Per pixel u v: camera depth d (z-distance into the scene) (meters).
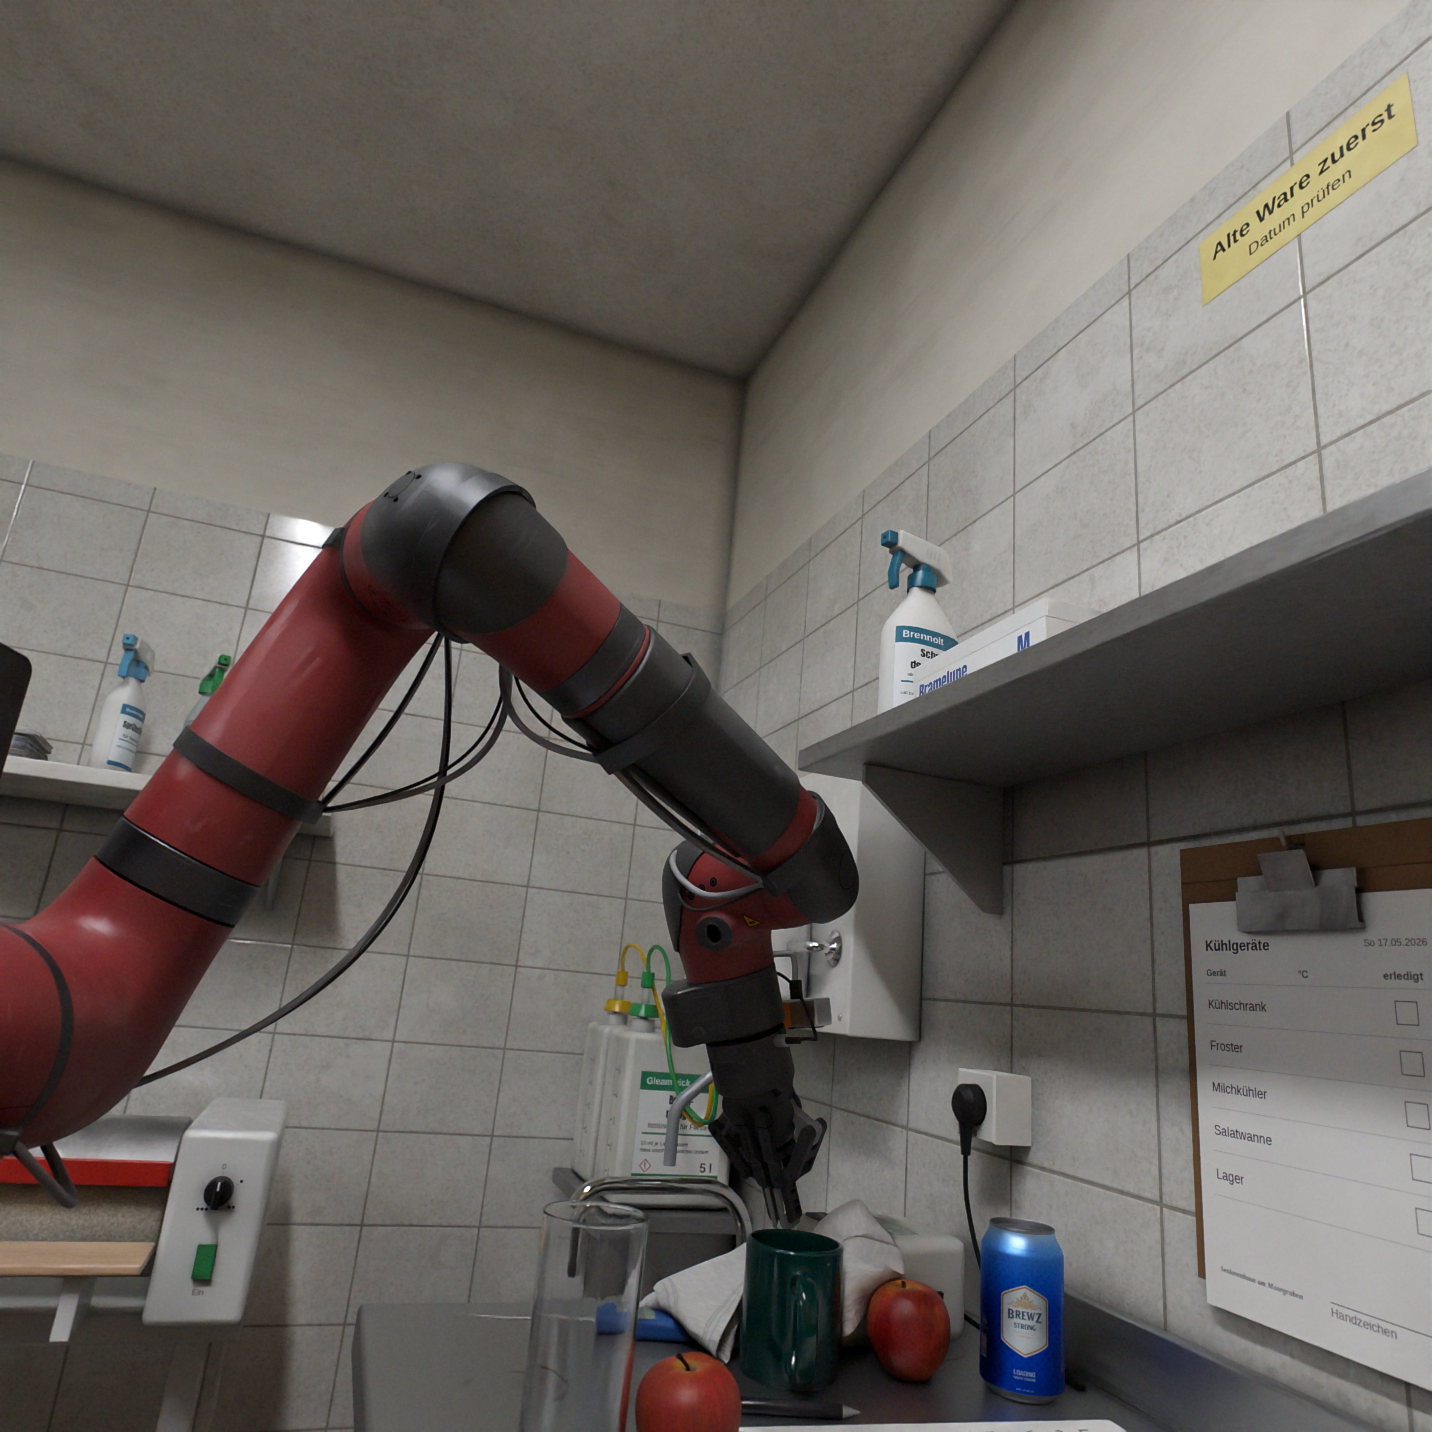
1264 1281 0.706
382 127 1.754
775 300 2.096
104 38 1.631
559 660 0.655
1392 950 0.663
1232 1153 0.749
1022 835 1.074
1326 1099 0.687
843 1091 1.336
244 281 2.014
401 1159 1.738
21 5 1.586
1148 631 0.646
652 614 2.156
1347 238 0.815
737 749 0.727
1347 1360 0.653
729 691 2.084
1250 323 0.898
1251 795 0.805
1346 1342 0.645
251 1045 1.699
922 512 1.422
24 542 1.761
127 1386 1.533
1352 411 0.781
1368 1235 0.644
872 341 1.705
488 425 2.127
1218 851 0.814
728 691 2.090
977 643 0.914
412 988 1.810
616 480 2.203
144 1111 1.624
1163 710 0.800
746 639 2.042
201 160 1.866
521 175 1.831
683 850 0.906
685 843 0.917
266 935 1.747
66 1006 0.559
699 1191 1.316
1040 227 1.263
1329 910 0.702
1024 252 1.288
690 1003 0.883
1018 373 1.249
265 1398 1.590
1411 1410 0.612
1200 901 0.822
